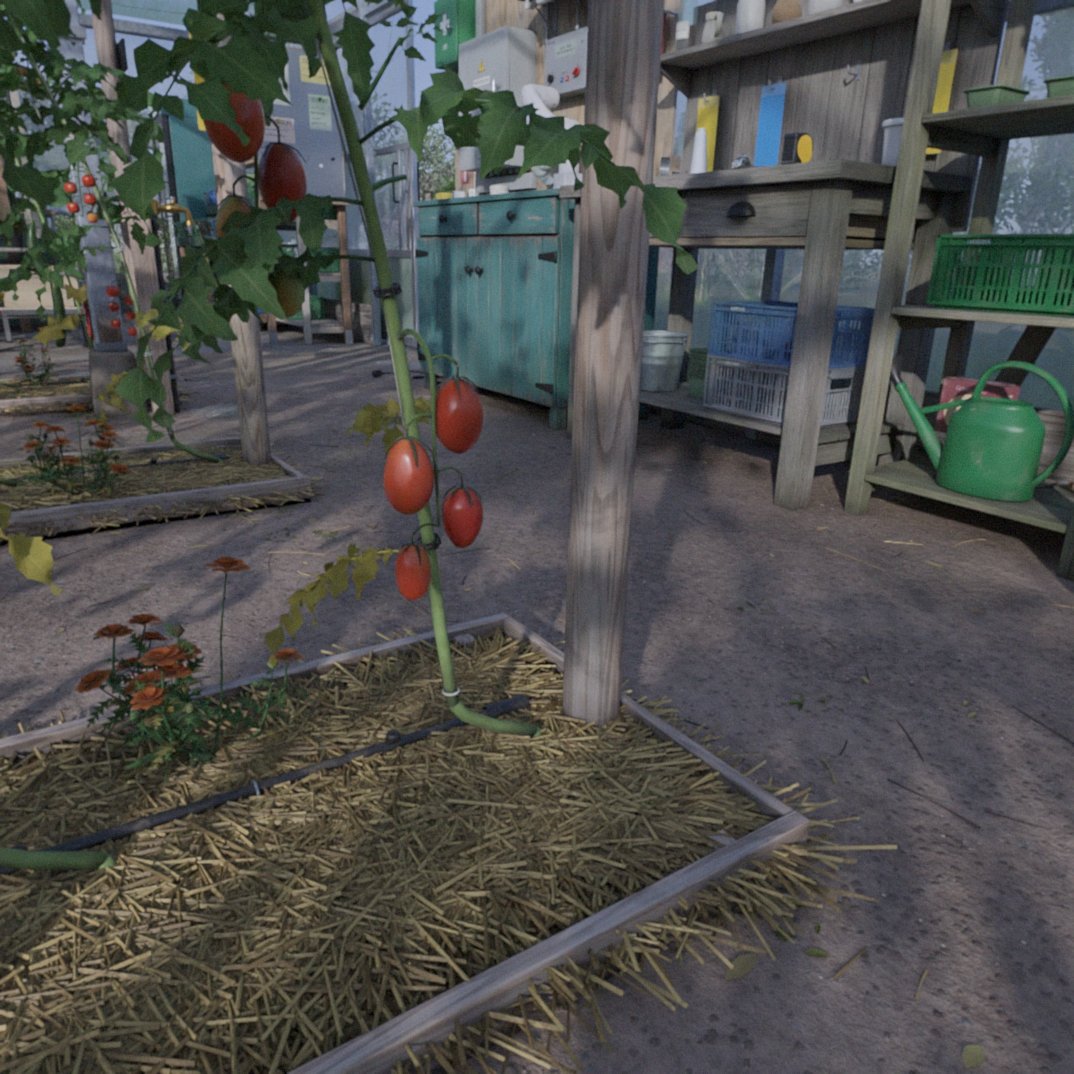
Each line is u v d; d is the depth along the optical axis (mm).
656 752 1026
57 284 1932
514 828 869
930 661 1399
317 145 5511
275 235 658
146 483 2110
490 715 1079
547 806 906
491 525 2046
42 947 712
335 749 1006
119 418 3208
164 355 767
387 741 1007
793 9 2422
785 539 1997
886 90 2347
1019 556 1917
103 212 2013
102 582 1641
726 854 839
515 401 3804
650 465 2685
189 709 895
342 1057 617
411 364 5004
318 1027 652
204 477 2184
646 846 859
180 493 2006
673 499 2307
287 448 2792
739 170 2139
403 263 5676
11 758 990
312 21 603
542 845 846
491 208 3291
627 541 1019
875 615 1578
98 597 1569
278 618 1501
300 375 4446
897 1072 685
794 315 2248
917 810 1015
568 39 3367
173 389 3310
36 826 865
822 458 2273
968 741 1165
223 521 2026
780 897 812
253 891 781
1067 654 1439
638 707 1114
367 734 1036
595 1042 704
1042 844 961
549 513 2153
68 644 1382
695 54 2713
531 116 628
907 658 1408
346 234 5862
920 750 1140
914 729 1191
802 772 1085
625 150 855
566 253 2997
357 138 715
